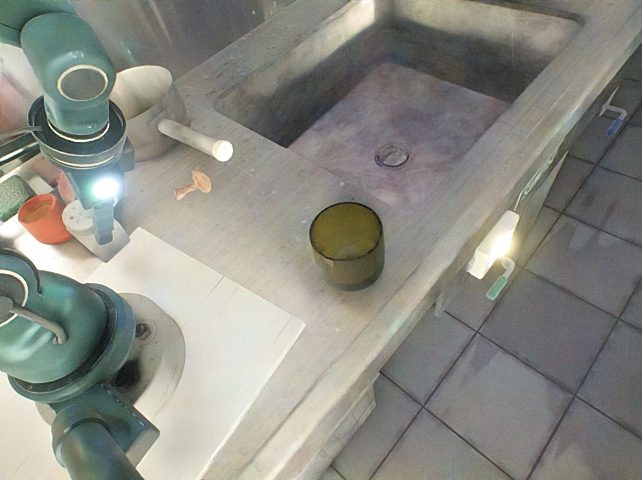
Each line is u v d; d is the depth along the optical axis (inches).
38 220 21.11
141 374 15.05
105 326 13.97
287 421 14.41
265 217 21.53
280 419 15.27
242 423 15.43
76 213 17.01
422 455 42.49
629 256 51.48
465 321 50.28
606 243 53.10
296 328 16.99
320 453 35.13
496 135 22.11
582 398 43.01
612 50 23.32
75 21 9.87
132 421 12.34
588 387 43.52
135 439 12.00
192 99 29.84
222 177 24.05
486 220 18.24
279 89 33.70
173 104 25.50
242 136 26.07
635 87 69.28
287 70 33.29
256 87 31.77
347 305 17.62
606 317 47.52
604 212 55.90
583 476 39.10
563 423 41.96
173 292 19.22
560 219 56.48
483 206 18.41
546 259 53.27
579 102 21.43
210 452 14.65
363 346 15.52
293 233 20.54
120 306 14.52
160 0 28.10
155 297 19.23
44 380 12.71
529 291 51.08
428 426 44.03
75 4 24.60
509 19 30.95
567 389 43.76
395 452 43.11
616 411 41.79
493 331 48.91
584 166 61.21
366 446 43.94
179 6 29.27
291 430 14.17
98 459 7.86
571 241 54.17
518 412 43.28
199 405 15.75
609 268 51.00
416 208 20.10
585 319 47.80
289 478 14.96
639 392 42.44
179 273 19.84
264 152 24.72
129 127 24.06
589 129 65.47
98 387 13.22
